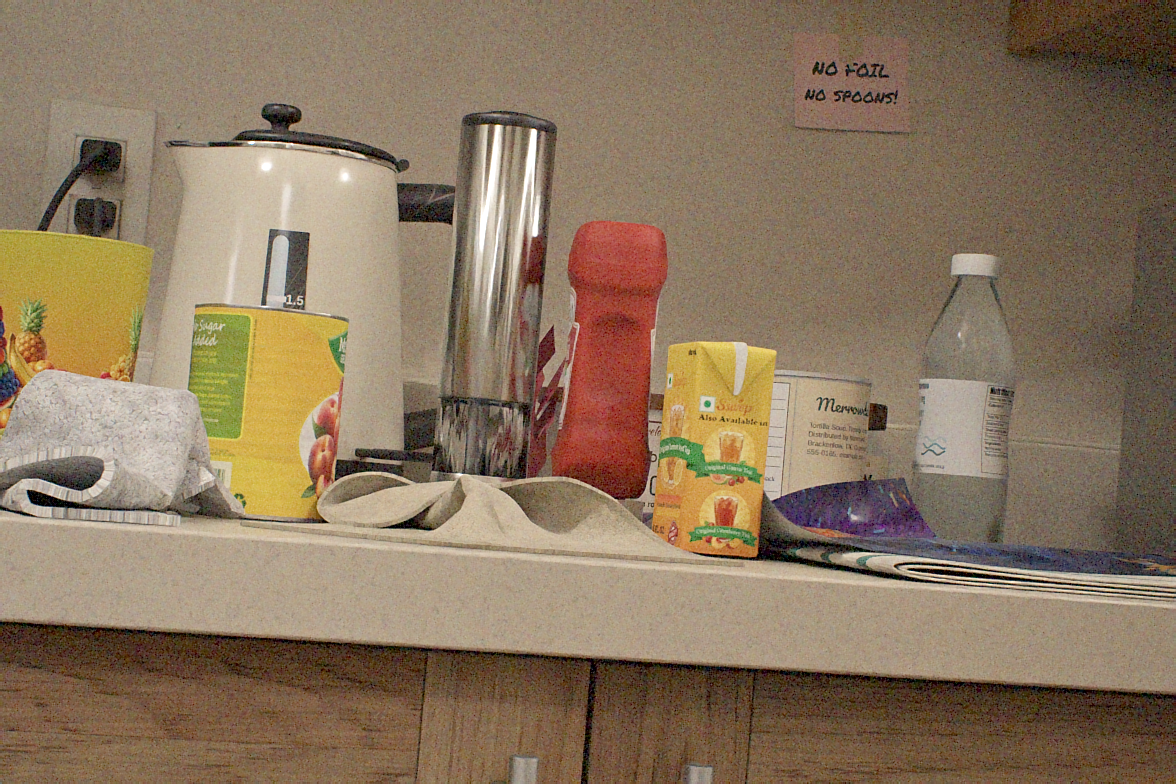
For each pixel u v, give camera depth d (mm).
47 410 893
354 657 841
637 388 1054
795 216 1512
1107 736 927
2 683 806
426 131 1443
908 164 1535
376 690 843
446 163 1446
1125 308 1580
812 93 1515
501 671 857
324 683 838
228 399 988
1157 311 1377
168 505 929
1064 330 1567
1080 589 945
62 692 812
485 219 1072
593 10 1475
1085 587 920
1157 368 1370
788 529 1025
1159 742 934
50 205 1307
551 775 862
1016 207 1557
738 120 1502
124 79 1391
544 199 1084
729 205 1499
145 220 1388
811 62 1516
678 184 1490
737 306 1500
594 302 1053
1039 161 1563
